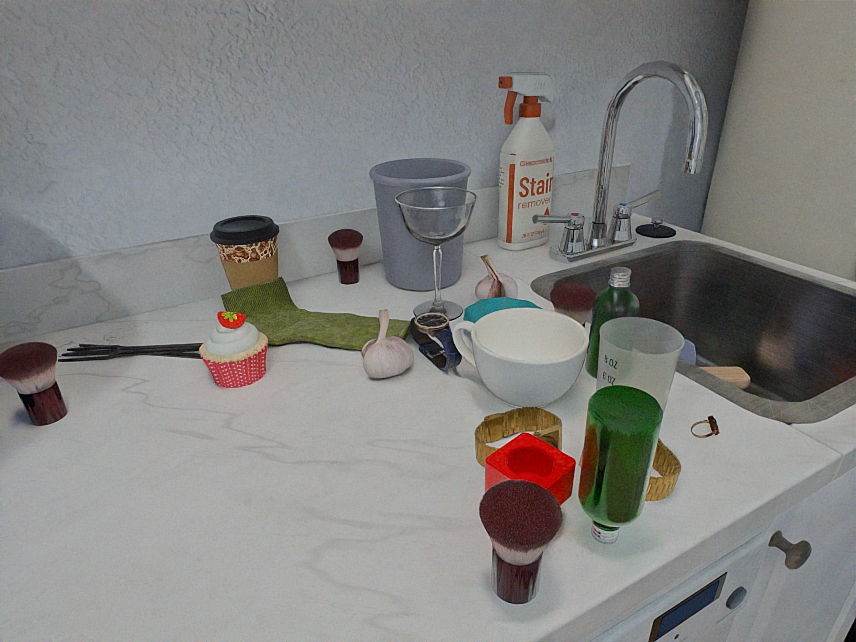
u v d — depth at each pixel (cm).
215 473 47.4
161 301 75.8
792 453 48.0
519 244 92.4
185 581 38.1
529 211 90.3
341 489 45.4
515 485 35.0
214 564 39.2
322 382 59.4
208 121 71.2
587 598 36.2
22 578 38.6
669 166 116.0
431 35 80.7
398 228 75.0
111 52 63.6
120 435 52.2
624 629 42.9
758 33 88.6
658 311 96.2
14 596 37.4
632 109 104.9
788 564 52.7
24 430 53.3
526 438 41.7
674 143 114.0
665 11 99.5
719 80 113.1
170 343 67.7
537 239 93.7
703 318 95.4
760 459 47.4
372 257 88.9
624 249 91.8
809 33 79.9
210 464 48.4
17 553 40.5
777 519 53.5
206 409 55.6
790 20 82.1
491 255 91.5
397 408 55.0
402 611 35.7
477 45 84.8
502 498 34.0
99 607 36.5
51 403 53.5
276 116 74.9
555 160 100.8
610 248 89.9
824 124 81.3
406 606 36.0
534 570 34.9
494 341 58.0
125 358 64.8
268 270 71.6
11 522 43.1
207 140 72.0
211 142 72.3
